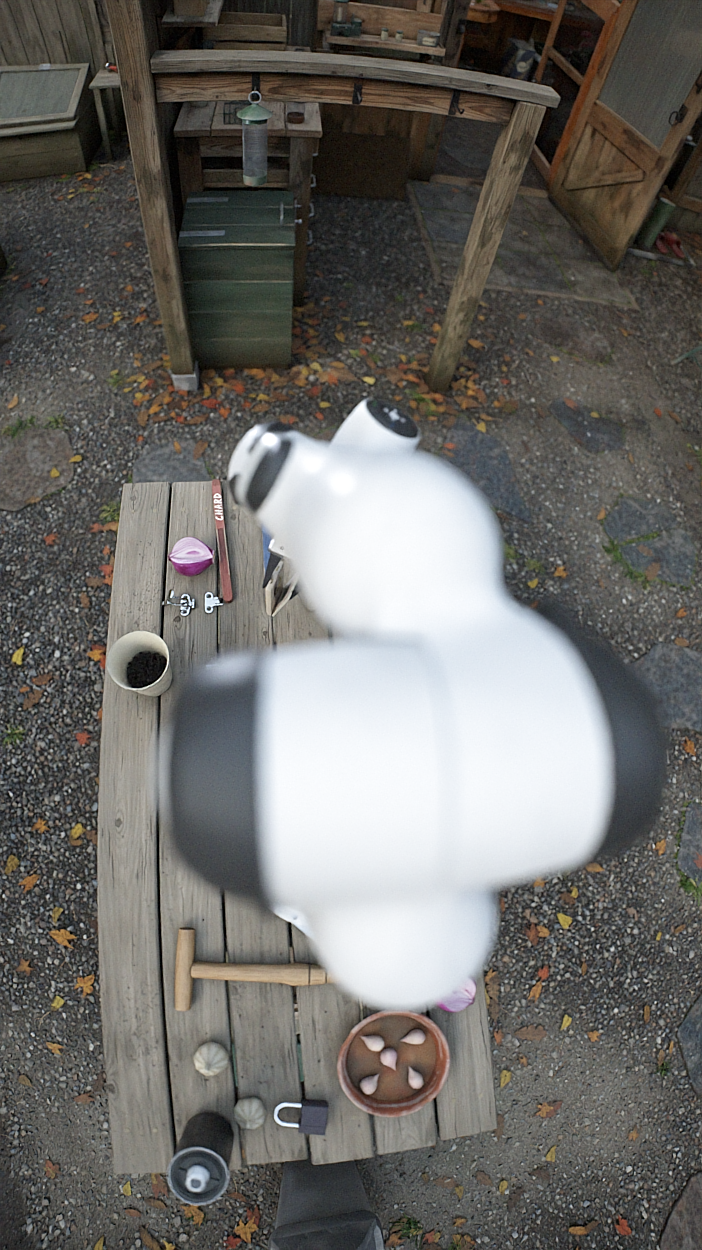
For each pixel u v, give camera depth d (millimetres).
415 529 224
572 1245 1166
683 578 2110
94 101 2810
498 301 2683
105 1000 702
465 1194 1205
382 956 228
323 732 183
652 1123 1317
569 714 196
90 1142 1165
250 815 174
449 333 2040
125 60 1027
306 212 2022
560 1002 1464
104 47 2496
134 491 1040
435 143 2901
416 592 228
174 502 1040
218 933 763
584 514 2178
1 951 1346
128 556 985
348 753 180
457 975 233
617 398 2491
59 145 2684
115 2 916
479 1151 1262
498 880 201
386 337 2454
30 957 1353
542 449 2290
